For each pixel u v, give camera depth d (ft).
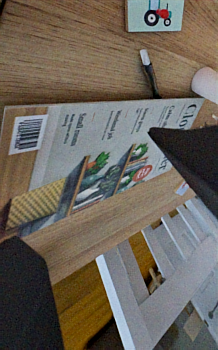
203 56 1.158
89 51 0.665
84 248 1.118
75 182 0.828
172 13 0.822
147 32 0.801
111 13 0.664
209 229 2.372
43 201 0.758
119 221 1.267
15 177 0.631
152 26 0.777
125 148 0.952
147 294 1.566
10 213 0.682
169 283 1.706
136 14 0.705
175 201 1.829
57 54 0.599
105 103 0.735
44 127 0.615
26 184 0.671
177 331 9.263
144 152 1.087
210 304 6.017
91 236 1.118
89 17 0.619
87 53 0.663
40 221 0.800
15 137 0.569
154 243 1.937
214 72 1.176
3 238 0.713
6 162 0.587
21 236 0.768
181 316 9.280
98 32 0.659
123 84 0.825
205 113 1.498
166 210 1.764
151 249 1.878
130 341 1.265
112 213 1.171
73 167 0.780
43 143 0.640
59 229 0.915
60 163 0.727
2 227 0.688
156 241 1.965
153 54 0.874
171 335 9.399
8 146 0.568
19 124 0.559
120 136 0.884
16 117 0.545
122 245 1.766
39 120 0.594
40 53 0.566
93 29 0.644
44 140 0.637
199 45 1.086
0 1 0.466
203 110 1.453
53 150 0.679
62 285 4.811
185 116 1.209
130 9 0.681
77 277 5.135
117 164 0.969
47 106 0.590
